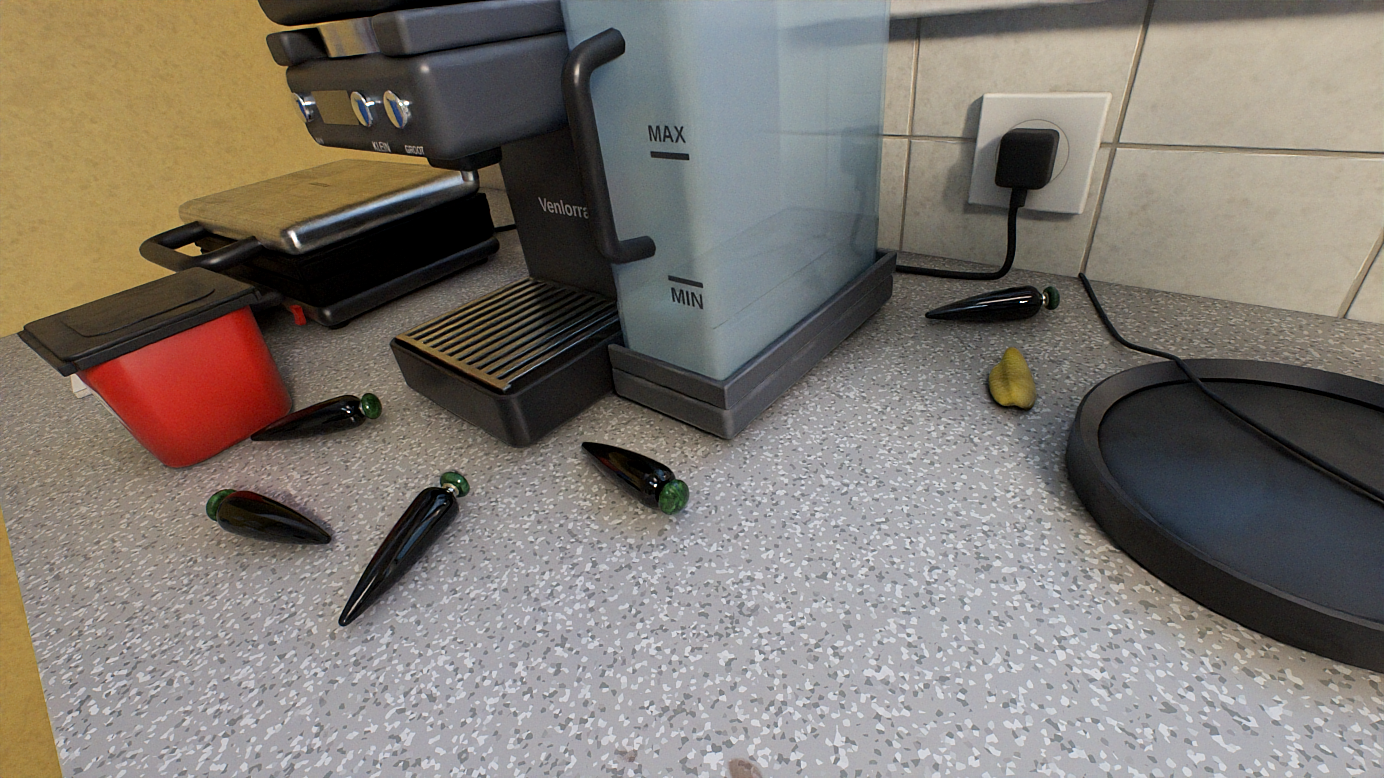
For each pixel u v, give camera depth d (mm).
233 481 382
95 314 378
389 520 335
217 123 744
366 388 464
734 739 216
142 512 366
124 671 271
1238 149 390
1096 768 196
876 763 205
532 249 473
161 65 692
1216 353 377
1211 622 233
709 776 207
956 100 480
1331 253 384
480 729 230
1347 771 188
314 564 313
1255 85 370
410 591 291
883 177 548
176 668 269
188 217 622
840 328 414
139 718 250
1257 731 200
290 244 504
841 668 234
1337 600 218
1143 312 428
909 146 522
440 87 260
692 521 308
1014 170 446
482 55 271
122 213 702
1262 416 302
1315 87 355
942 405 365
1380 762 189
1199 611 237
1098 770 196
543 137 399
